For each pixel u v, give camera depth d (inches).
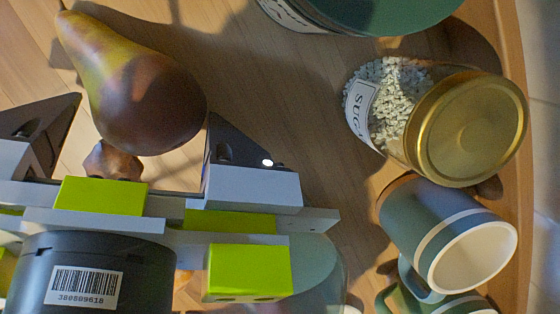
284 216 5.69
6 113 5.30
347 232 12.13
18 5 7.19
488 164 6.63
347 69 9.46
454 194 9.67
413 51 9.59
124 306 3.48
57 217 3.70
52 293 3.23
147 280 3.89
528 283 12.38
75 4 7.48
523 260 11.48
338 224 11.88
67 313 3.13
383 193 11.39
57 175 9.21
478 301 10.56
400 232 9.94
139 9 7.83
